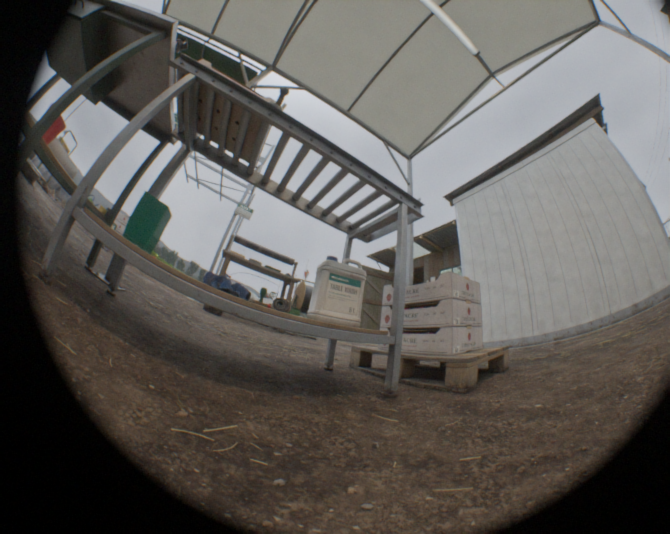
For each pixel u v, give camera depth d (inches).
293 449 5.42
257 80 57.36
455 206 126.22
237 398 9.40
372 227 40.45
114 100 19.95
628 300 27.68
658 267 20.19
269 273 99.25
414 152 96.31
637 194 35.66
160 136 29.00
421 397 17.60
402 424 10.45
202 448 2.53
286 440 6.15
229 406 7.66
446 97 79.26
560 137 78.08
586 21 28.43
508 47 56.60
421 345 30.10
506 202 95.91
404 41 62.90
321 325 19.09
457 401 14.95
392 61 69.24
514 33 50.31
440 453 5.72
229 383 11.54
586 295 44.21
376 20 58.14
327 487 2.85
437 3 51.93
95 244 13.69
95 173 7.82
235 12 48.18
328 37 61.92
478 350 28.83
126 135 11.08
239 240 101.85
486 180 114.25
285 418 8.95
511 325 65.10
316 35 60.75
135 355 6.03
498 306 74.87
